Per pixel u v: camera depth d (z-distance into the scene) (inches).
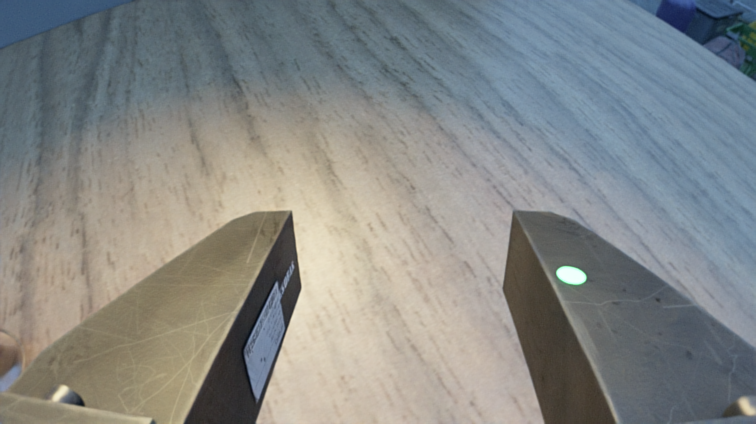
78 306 10.79
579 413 2.37
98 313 2.88
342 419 9.26
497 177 14.20
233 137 15.31
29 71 19.13
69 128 15.82
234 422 2.71
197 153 14.76
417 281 11.62
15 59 20.17
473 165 14.54
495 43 20.23
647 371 2.18
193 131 15.54
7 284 11.08
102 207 13.11
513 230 4.17
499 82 17.93
